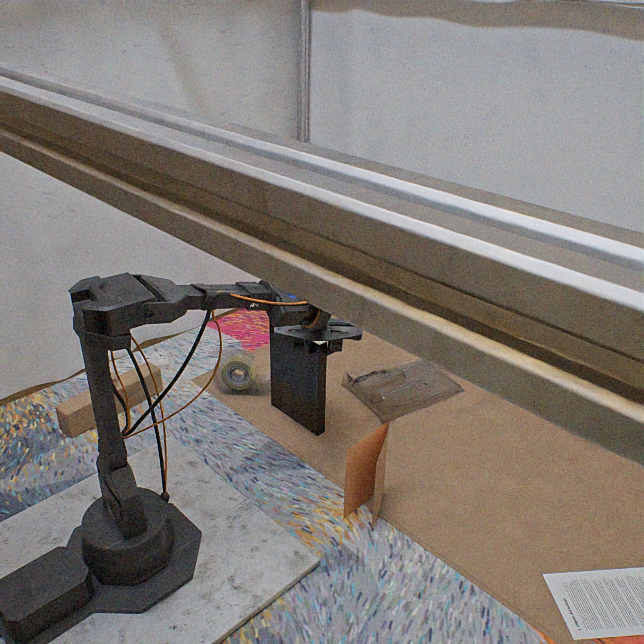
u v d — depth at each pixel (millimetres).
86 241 1346
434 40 1300
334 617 914
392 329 93
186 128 135
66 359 1412
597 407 73
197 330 1622
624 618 918
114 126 132
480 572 985
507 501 1117
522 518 1083
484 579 974
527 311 75
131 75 1288
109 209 1360
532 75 1179
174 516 1048
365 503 1108
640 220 1129
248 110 1514
